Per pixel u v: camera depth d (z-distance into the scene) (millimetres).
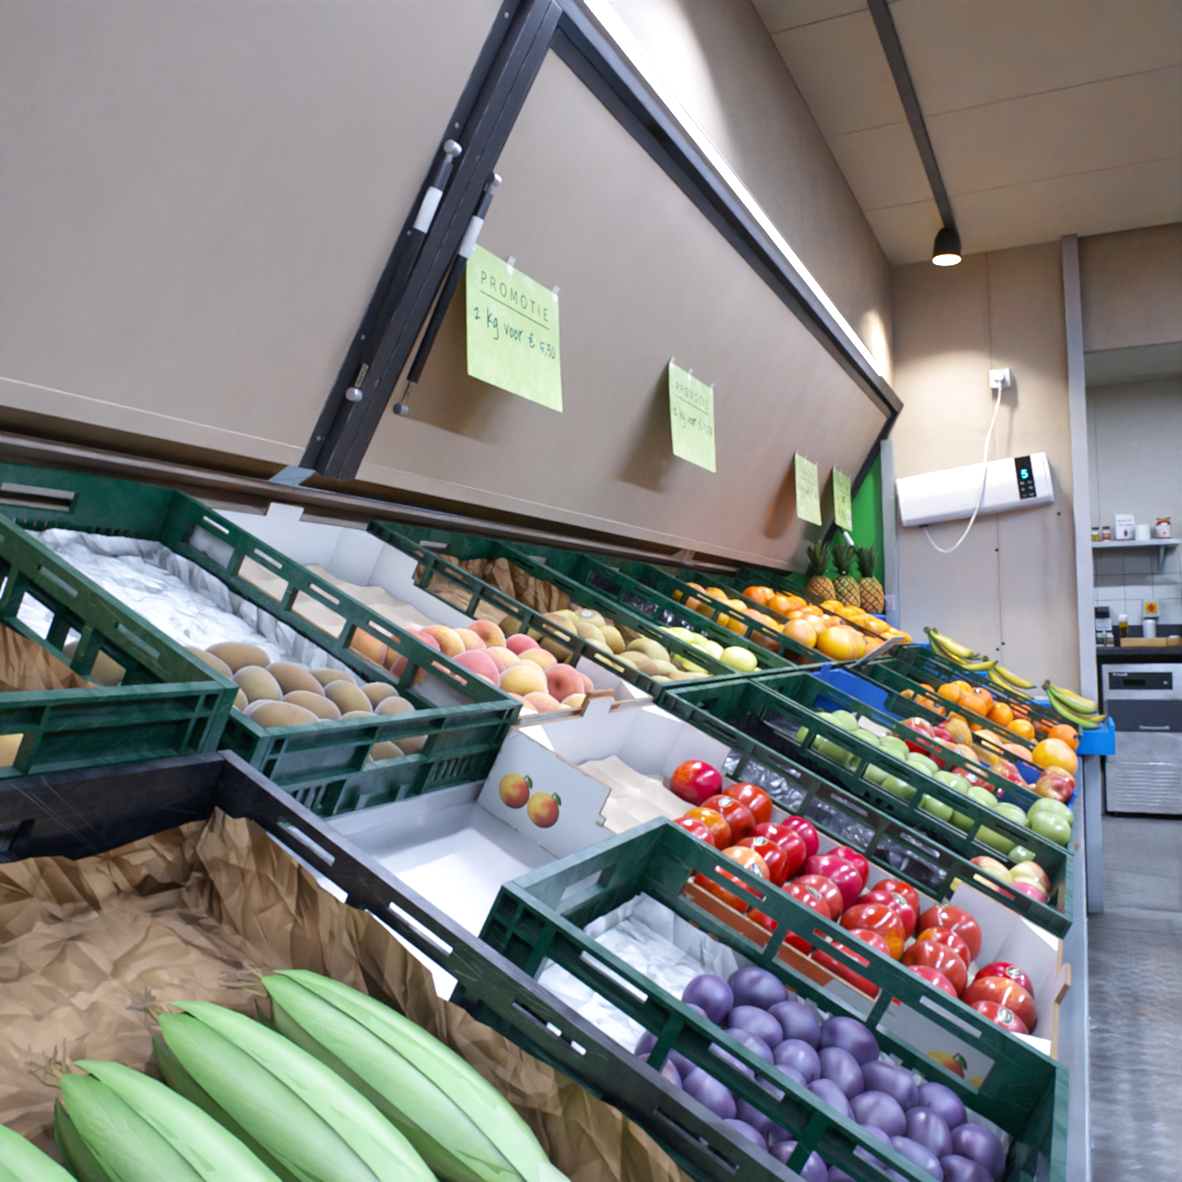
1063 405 3852
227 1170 437
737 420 2784
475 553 2028
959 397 4017
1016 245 3935
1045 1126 724
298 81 1169
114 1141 443
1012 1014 974
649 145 1805
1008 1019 965
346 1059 557
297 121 1195
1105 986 2911
